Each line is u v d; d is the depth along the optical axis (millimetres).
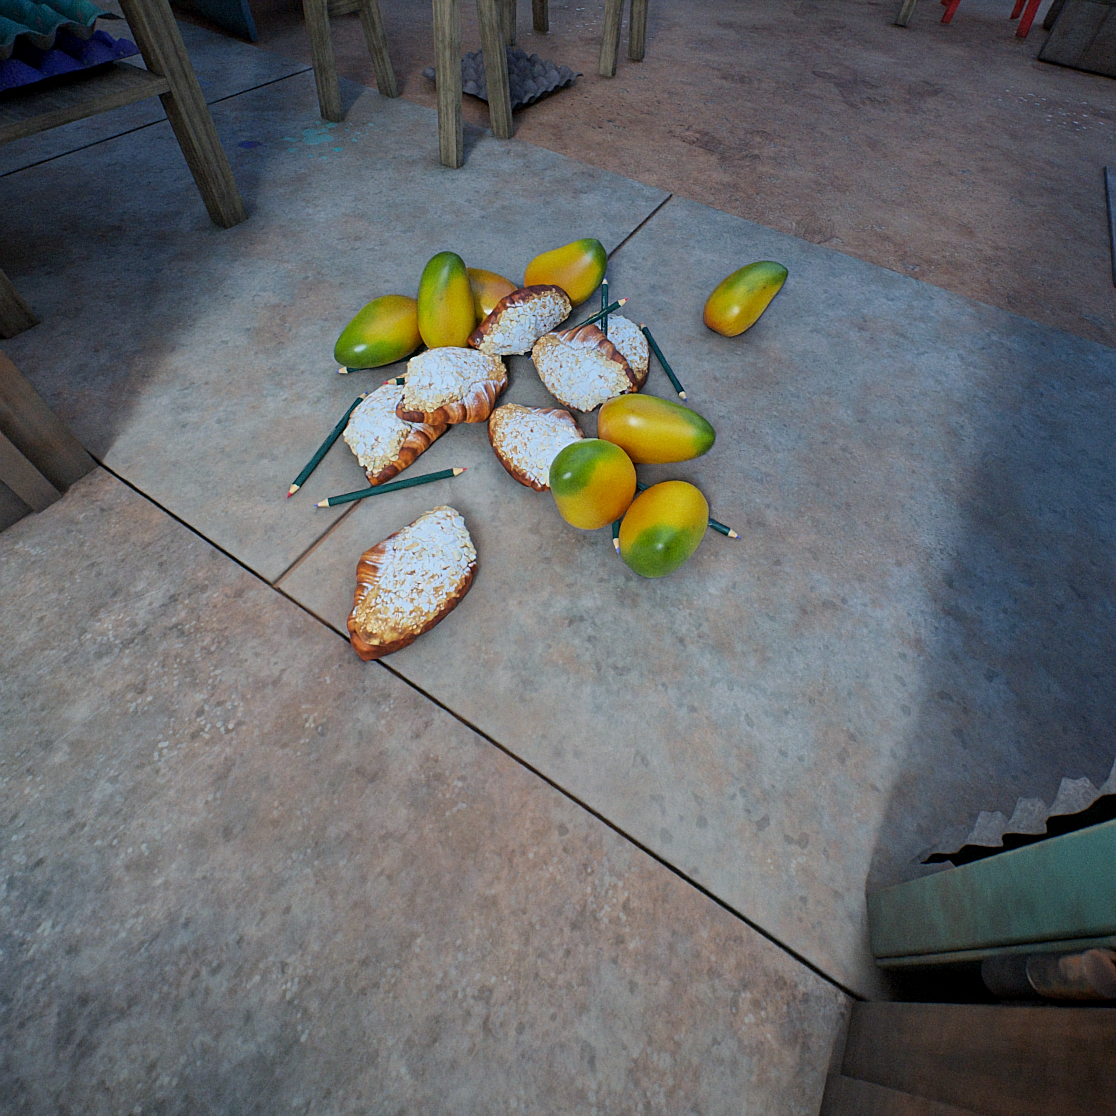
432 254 1081
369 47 1441
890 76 1965
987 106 1851
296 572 662
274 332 913
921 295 1121
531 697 595
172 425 781
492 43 1261
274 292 976
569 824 528
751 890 507
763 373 941
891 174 1474
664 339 977
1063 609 708
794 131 1602
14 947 449
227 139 1304
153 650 596
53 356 844
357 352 810
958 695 631
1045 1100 267
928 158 1556
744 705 607
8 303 842
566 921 484
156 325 902
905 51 2162
